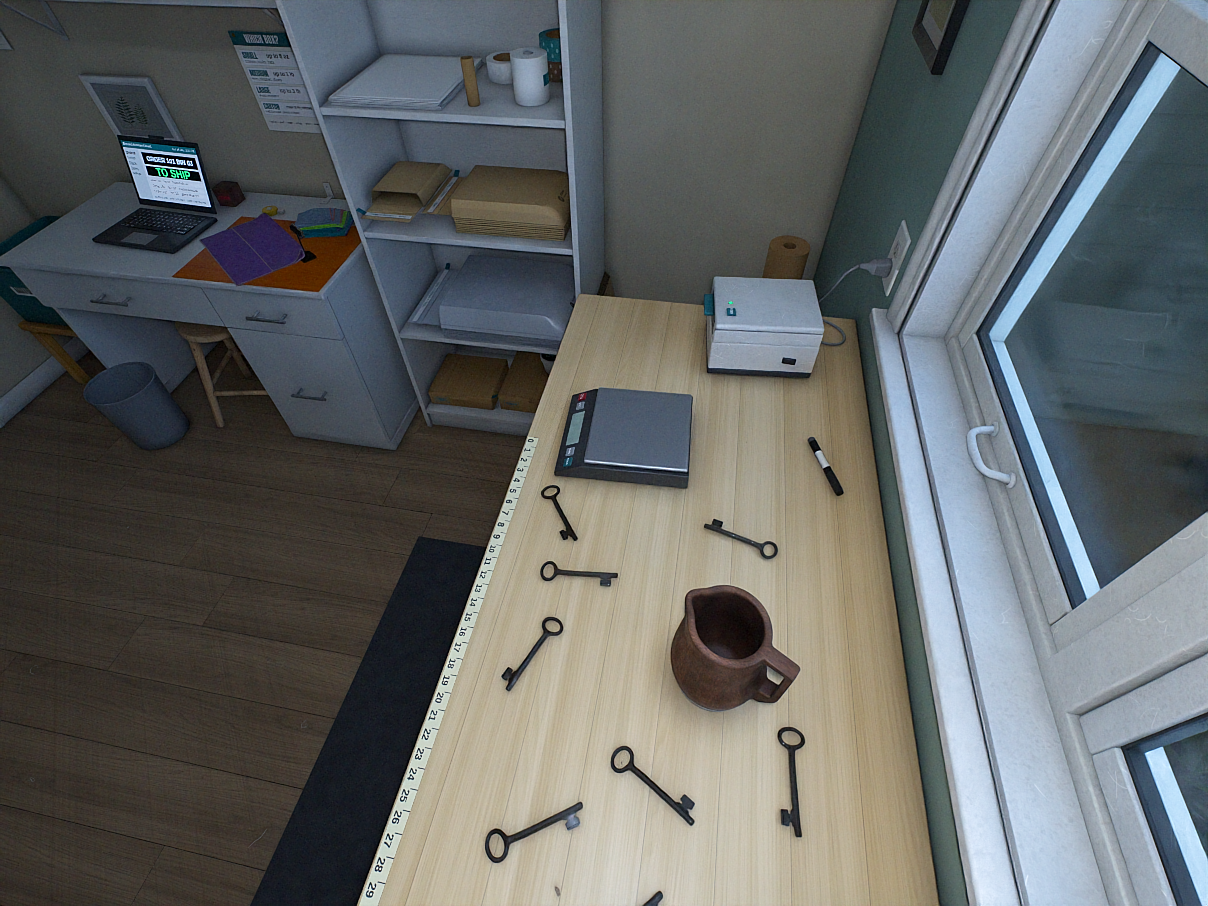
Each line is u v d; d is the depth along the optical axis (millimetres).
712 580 966
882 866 714
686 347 1349
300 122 1955
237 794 1566
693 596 757
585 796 770
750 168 1791
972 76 922
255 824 1521
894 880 705
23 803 1567
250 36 1782
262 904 1409
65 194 2380
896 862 717
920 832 736
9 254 1934
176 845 1496
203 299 1881
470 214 1692
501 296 1986
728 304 1225
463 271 2089
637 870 717
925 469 888
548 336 1944
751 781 776
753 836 737
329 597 1930
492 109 1464
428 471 2265
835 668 869
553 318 1915
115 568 2022
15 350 2502
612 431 1117
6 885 1453
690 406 1157
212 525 2127
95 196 2187
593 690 857
